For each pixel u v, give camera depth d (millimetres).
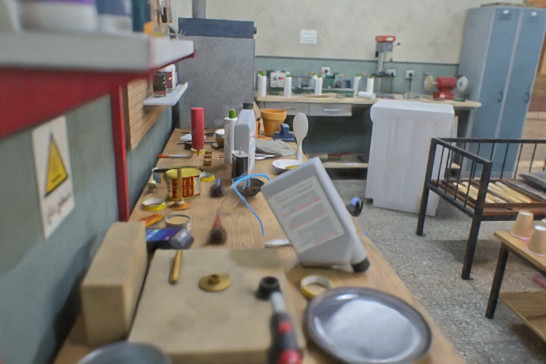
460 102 4139
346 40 4398
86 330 630
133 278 693
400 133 3360
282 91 4040
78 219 773
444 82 4214
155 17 1561
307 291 794
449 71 4645
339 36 4376
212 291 747
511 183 2861
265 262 858
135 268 714
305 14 4266
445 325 2063
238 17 4192
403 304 759
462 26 4511
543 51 10939
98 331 634
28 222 569
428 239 3005
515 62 4223
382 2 4327
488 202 2426
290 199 863
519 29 4124
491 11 4065
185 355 602
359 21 4356
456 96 4407
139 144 1367
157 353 525
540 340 1984
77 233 767
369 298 784
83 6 400
